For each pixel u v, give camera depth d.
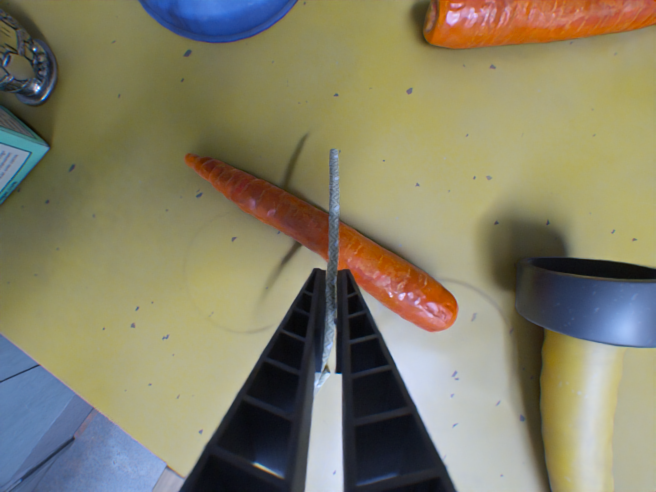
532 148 0.151
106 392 0.153
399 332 0.151
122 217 0.155
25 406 0.636
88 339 0.154
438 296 0.124
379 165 0.153
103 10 0.157
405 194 0.152
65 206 0.155
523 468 0.148
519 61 0.152
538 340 0.149
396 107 0.153
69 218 0.155
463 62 0.153
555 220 0.150
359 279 0.131
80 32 0.157
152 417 0.152
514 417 0.149
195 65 0.155
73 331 0.154
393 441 0.052
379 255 0.130
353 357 0.067
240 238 0.153
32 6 0.158
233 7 0.139
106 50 0.156
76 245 0.155
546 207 0.151
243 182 0.136
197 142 0.155
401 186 0.152
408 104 0.153
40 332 0.154
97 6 0.157
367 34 0.154
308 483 0.150
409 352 0.150
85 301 0.154
